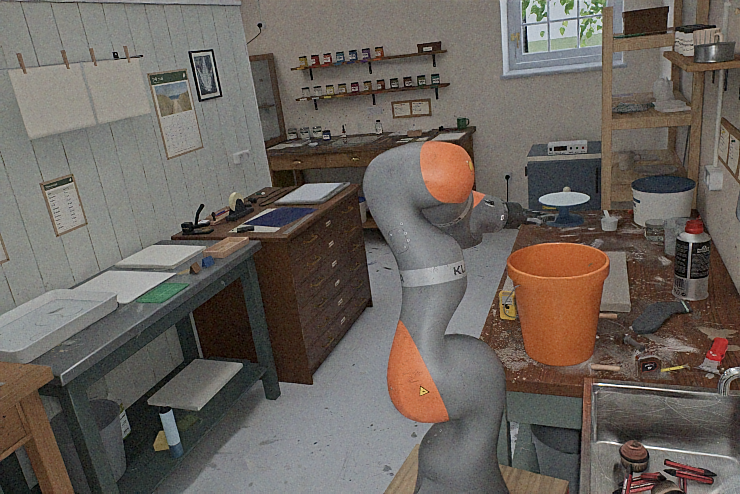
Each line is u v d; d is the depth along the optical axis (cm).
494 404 116.9
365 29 503.9
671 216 241.0
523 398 160.0
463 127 490.4
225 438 276.8
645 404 137.2
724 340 155.2
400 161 113.7
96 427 193.8
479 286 404.5
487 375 114.6
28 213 232.8
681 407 134.4
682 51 215.5
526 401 160.0
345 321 352.3
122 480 226.6
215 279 247.9
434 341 113.6
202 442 276.0
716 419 132.5
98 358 190.0
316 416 284.5
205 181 337.5
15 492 217.5
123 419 249.8
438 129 506.4
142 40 290.4
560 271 168.4
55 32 243.9
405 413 116.2
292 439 269.8
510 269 154.4
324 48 522.5
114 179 274.1
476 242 150.7
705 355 153.4
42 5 238.1
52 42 242.6
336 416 282.5
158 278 245.6
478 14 468.5
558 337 152.3
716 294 184.2
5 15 223.3
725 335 161.3
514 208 157.8
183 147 318.8
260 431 278.6
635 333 168.0
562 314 149.0
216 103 346.9
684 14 308.9
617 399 139.2
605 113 264.3
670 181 248.8
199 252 273.8
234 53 363.6
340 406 289.9
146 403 277.1
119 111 257.1
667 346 159.6
